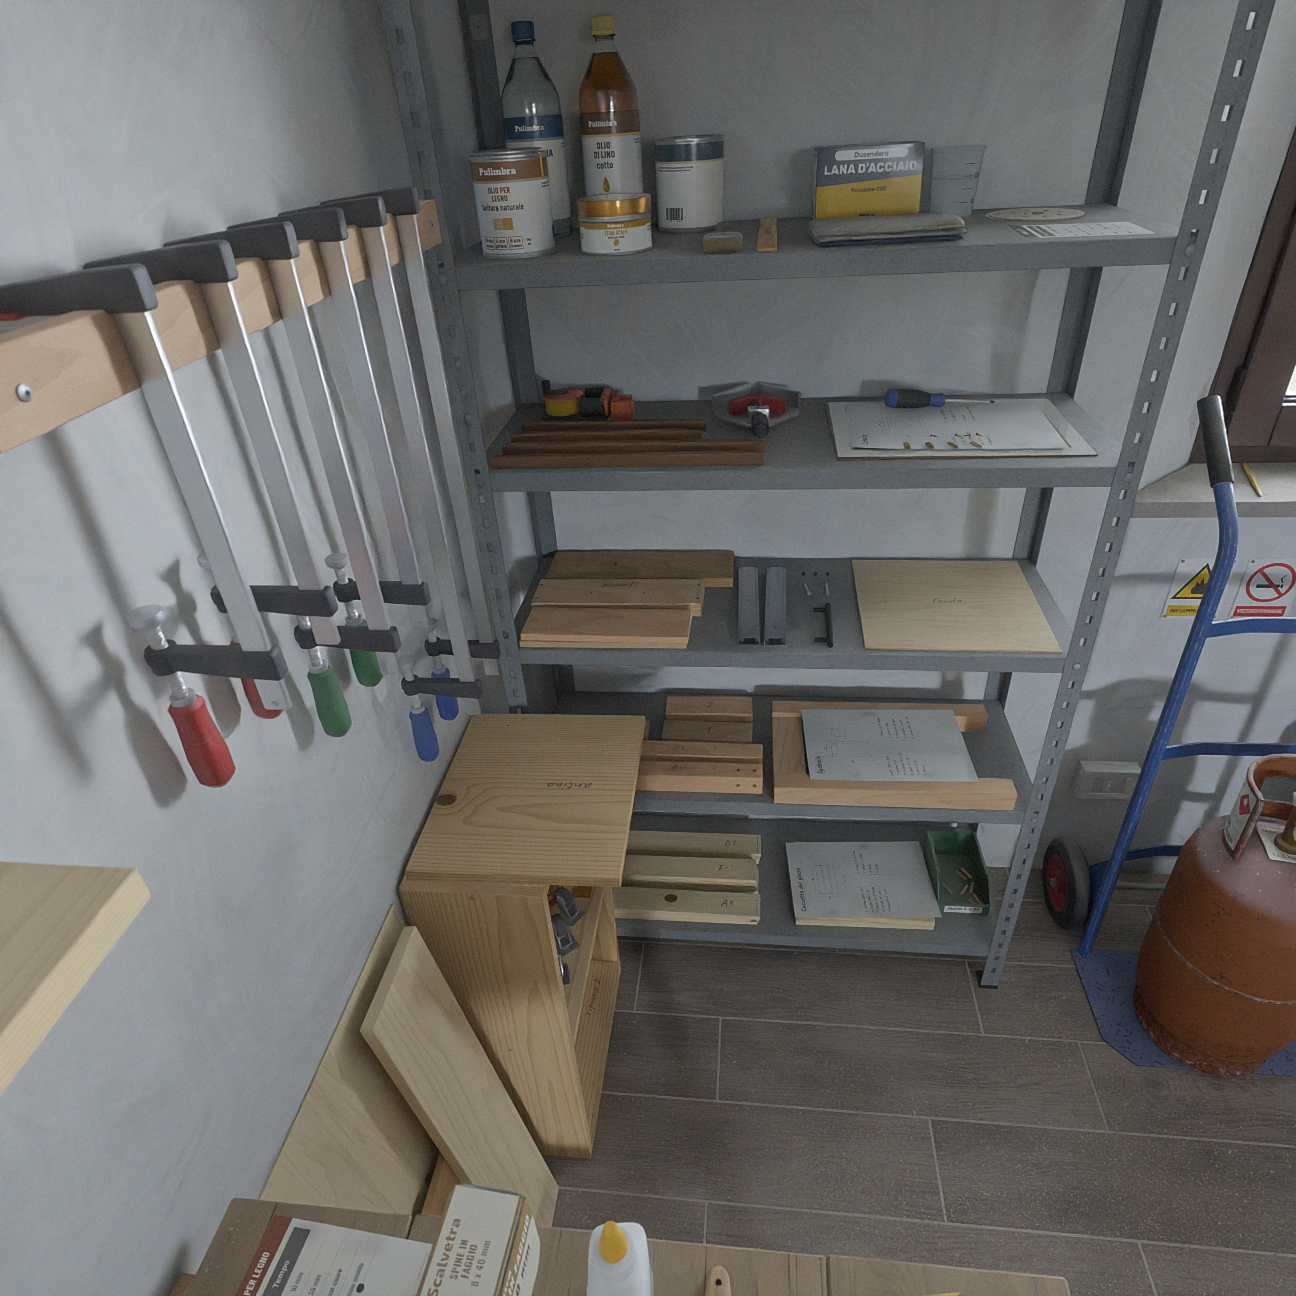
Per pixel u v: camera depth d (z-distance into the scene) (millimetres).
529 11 1202
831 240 1042
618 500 1606
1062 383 1400
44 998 381
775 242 1079
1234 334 1498
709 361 1445
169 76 692
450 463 1052
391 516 887
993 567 1547
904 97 1211
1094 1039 1653
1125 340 1357
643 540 1647
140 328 511
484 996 1273
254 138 811
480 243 1250
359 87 1017
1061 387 1404
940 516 1554
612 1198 1461
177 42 701
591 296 1407
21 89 556
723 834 1944
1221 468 1284
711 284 1377
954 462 1176
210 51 744
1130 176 1234
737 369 1447
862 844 1895
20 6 552
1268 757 1399
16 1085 564
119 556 649
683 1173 1488
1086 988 1740
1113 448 1188
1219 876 1401
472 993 1272
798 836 1967
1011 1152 1488
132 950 667
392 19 943
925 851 1870
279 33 845
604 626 1409
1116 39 1149
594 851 1171
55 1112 597
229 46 770
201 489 568
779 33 1186
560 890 1529
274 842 862
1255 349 1492
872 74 1200
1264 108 1247
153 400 536
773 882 1857
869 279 1347
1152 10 1121
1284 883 1353
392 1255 698
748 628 1401
